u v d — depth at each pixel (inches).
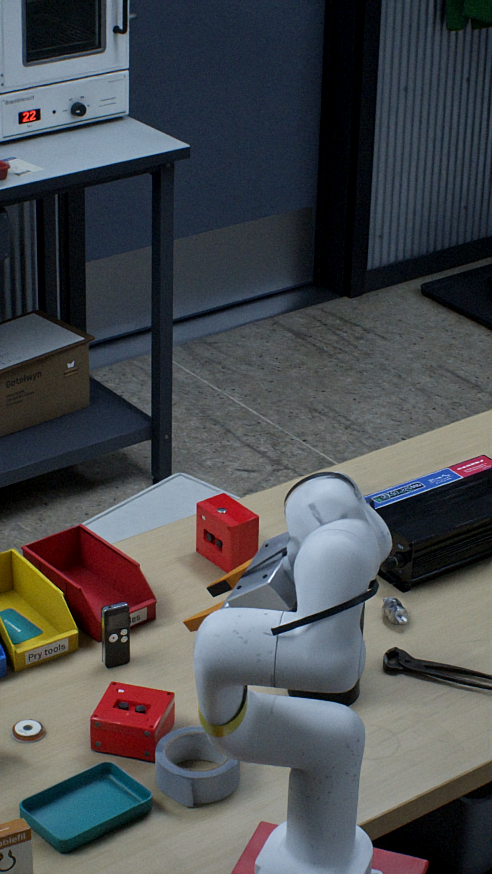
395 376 205.54
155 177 167.60
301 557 74.64
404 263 227.26
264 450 189.72
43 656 104.57
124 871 89.36
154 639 107.20
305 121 215.60
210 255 214.89
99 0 164.22
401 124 218.10
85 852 90.51
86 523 143.62
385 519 113.39
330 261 223.57
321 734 80.37
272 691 103.04
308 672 74.00
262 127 211.99
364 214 219.43
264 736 80.60
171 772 93.63
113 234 205.08
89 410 181.97
